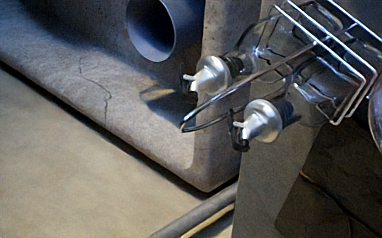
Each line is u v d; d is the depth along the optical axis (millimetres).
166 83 1233
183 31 1006
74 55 1306
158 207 1029
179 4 1006
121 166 1113
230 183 1094
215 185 1022
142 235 973
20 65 1290
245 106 565
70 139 1171
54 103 1270
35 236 955
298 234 774
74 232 968
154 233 904
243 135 505
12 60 1306
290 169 757
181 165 1039
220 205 973
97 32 1337
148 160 1133
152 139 1083
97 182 1072
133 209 1021
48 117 1227
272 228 815
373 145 653
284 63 556
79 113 1246
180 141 1074
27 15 1453
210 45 894
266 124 518
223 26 874
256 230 838
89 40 1364
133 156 1140
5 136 1165
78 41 1361
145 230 982
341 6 632
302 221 762
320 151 708
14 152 1126
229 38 884
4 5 1491
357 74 562
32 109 1247
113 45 1314
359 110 660
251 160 799
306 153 731
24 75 1293
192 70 1174
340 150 684
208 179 1012
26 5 1492
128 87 1213
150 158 1139
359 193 687
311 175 730
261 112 519
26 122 1207
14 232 960
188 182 1038
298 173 751
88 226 981
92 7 1319
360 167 674
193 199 1052
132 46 1272
